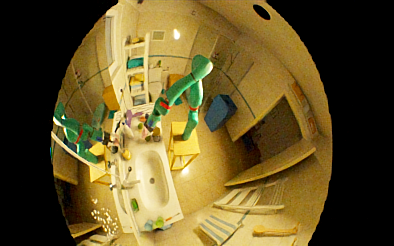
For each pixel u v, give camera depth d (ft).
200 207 4.964
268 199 1.920
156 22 1.816
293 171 1.595
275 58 1.833
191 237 2.310
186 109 7.550
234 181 5.319
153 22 1.724
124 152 1.822
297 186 0.904
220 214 3.222
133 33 1.383
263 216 1.449
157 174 2.772
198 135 6.936
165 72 5.814
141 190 2.195
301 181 0.809
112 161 0.854
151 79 5.336
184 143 3.083
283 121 5.489
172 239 2.381
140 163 2.597
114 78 1.256
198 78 1.197
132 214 1.588
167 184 2.460
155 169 2.806
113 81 1.241
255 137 9.753
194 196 5.132
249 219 1.809
